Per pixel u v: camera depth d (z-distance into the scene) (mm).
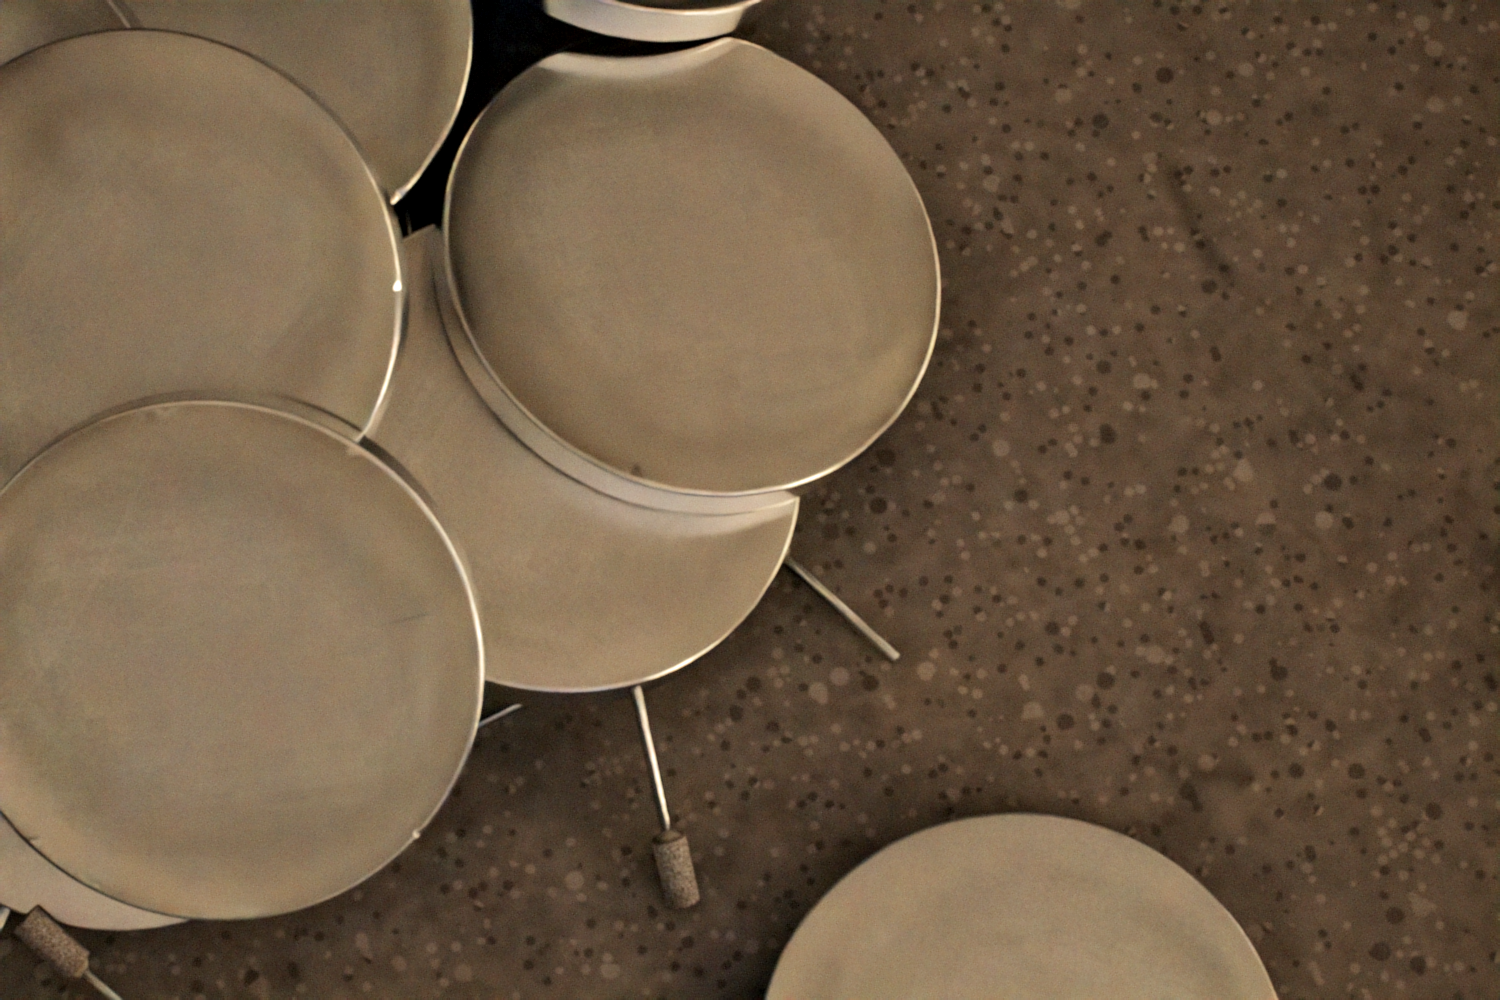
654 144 774
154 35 730
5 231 736
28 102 734
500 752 767
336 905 759
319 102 728
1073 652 771
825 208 778
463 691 727
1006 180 799
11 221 735
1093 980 741
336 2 769
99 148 732
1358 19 807
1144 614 773
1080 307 791
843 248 776
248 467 719
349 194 726
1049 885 746
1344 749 765
